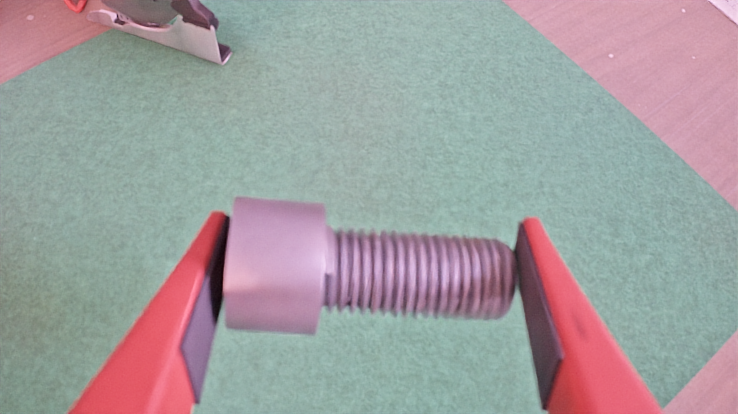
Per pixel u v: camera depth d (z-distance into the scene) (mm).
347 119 275
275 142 267
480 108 282
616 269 243
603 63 305
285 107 277
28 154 258
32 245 236
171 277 129
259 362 218
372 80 288
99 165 257
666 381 219
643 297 237
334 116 276
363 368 218
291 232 133
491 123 278
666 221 255
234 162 261
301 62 291
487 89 288
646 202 260
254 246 130
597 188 262
